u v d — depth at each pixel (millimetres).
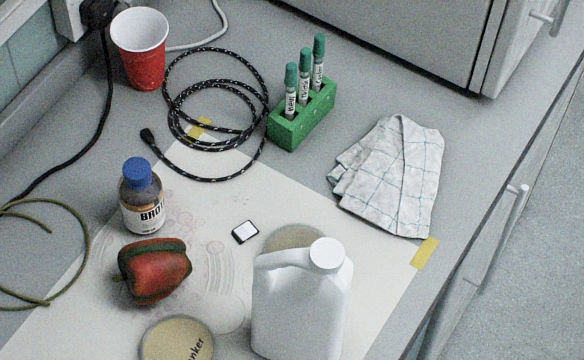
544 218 2432
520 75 1510
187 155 1418
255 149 1426
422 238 1355
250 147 1428
